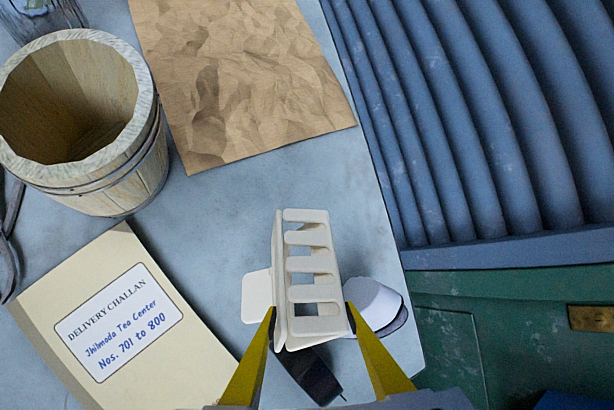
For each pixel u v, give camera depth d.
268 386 0.271
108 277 0.222
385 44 0.696
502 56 0.432
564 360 0.402
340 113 0.380
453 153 0.587
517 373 0.493
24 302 0.184
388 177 0.797
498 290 0.485
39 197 0.216
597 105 0.326
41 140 0.174
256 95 0.328
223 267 0.280
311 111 0.362
